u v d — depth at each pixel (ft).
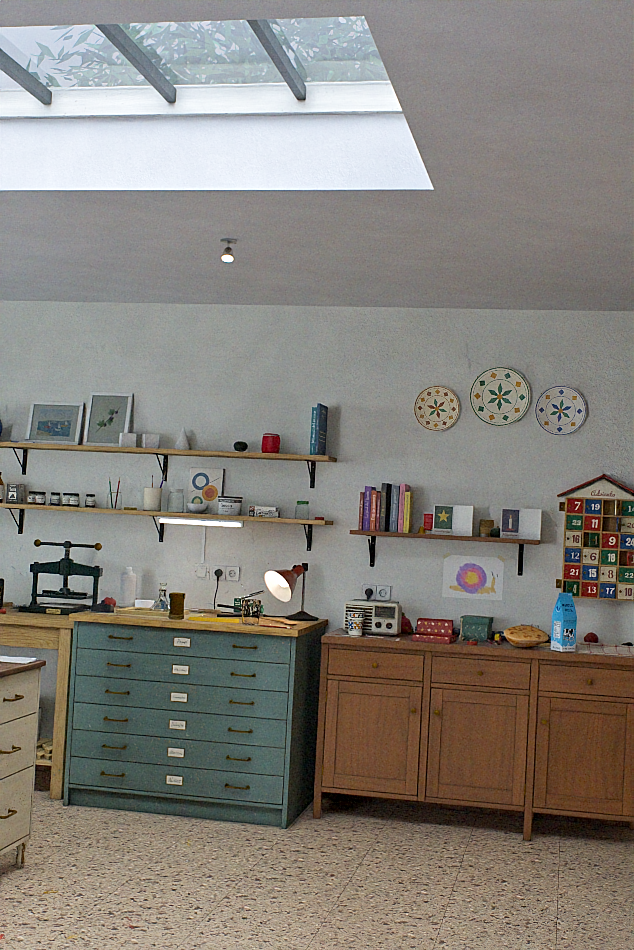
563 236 15.186
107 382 21.836
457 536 19.839
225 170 13.827
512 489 20.346
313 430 20.400
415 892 15.702
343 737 19.234
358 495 20.854
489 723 18.797
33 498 21.643
